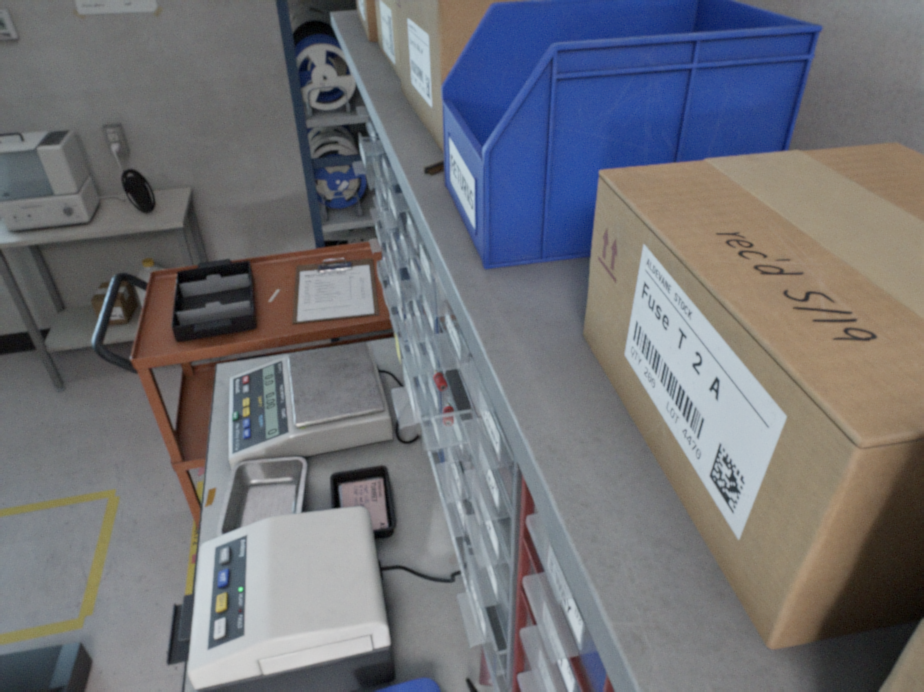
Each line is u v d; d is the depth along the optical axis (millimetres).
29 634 1992
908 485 172
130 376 3008
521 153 379
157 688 1850
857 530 180
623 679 211
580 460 280
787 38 370
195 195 2965
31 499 2426
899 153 309
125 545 2249
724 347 214
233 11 2600
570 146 382
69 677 1773
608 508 259
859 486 169
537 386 320
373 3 938
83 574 2160
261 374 1424
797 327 198
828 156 309
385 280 1404
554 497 264
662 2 473
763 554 207
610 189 292
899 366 181
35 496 2438
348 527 969
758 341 196
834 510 173
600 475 273
